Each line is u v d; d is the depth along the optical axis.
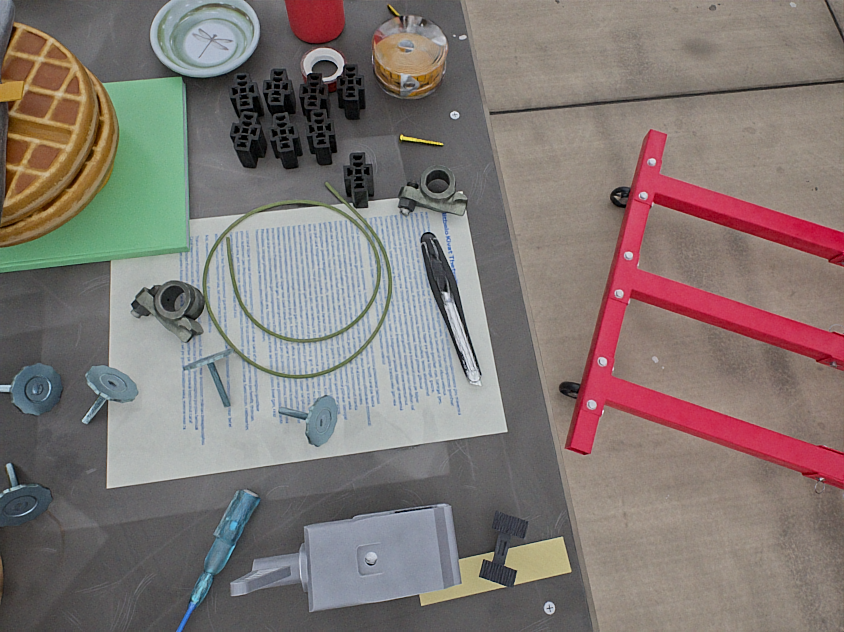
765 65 1.727
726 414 1.392
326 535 0.319
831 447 1.379
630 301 1.471
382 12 0.557
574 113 1.641
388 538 0.325
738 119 1.661
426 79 0.512
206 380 0.439
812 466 1.232
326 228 0.482
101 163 0.426
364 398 0.440
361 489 0.421
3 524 0.389
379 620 0.395
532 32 1.724
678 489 1.333
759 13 1.789
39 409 0.414
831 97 1.701
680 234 1.537
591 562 1.275
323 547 0.317
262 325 0.452
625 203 1.523
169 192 0.475
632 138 1.624
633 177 1.585
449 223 0.489
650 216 1.550
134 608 0.390
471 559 0.408
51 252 0.454
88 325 0.449
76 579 0.394
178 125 0.496
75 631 0.384
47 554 0.398
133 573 0.397
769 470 1.356
